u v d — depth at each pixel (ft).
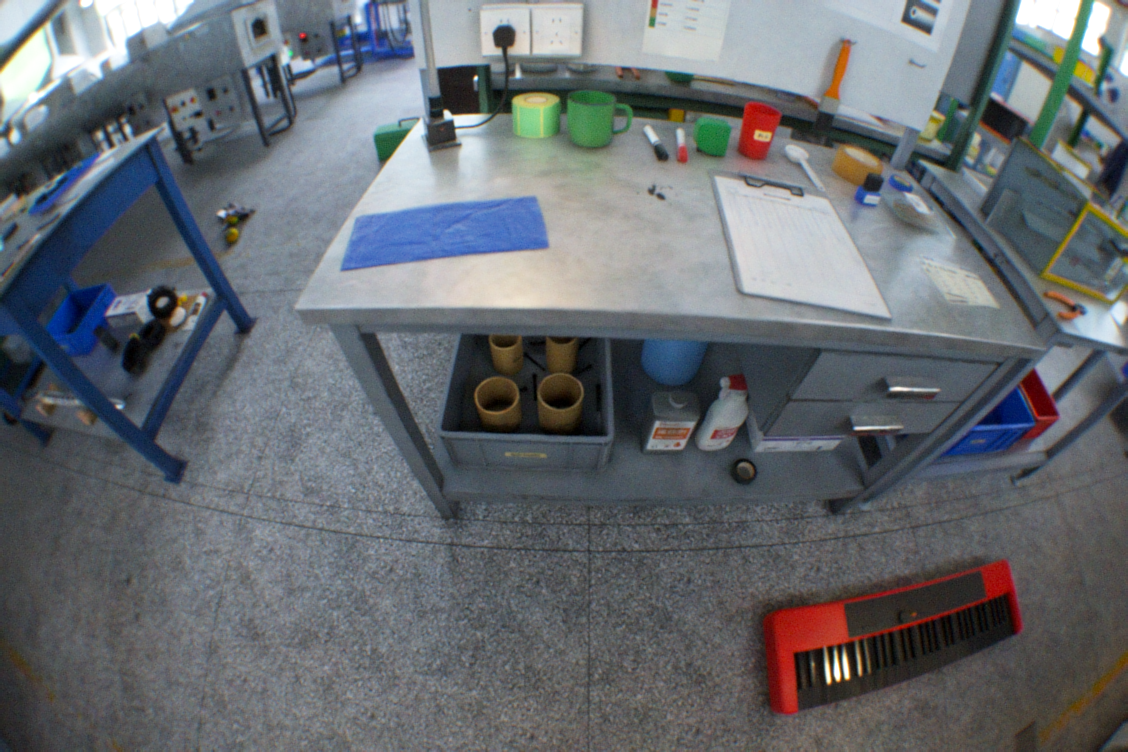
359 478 3.721
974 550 3.254
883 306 1.611
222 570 3.042
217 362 4.473
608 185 2.082
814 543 3.445
